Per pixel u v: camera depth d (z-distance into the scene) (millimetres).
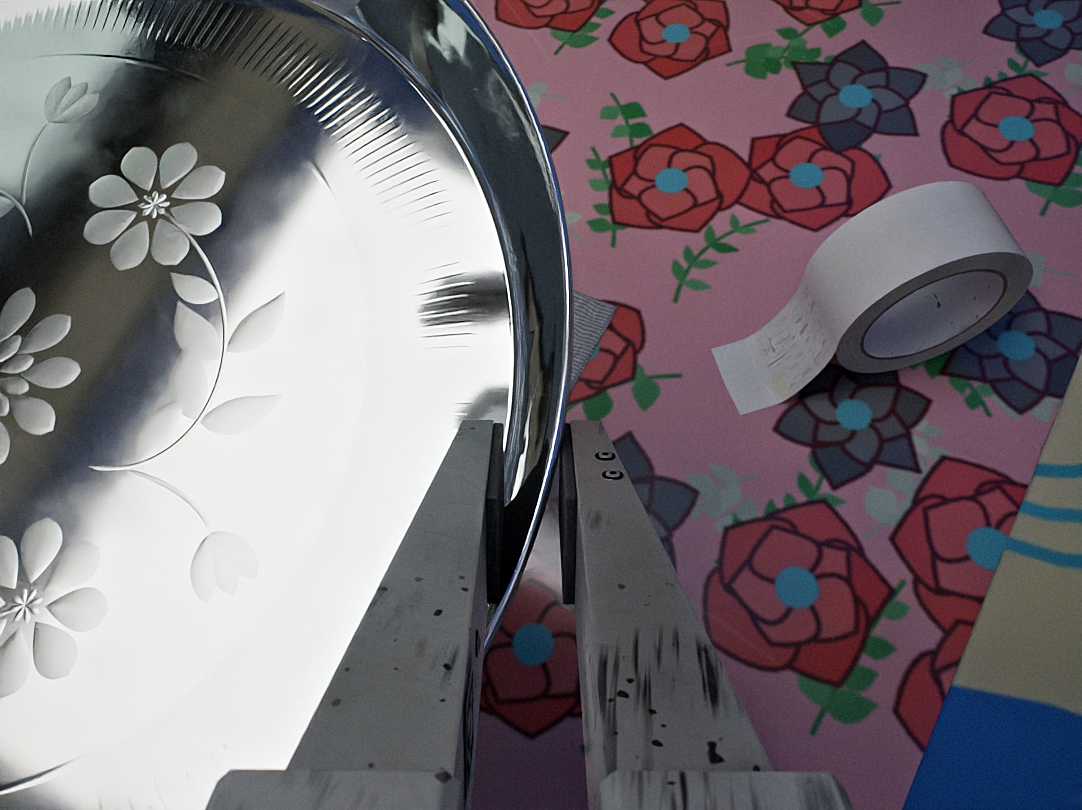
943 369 474
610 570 126
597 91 598
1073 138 534
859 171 542
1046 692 398
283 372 206
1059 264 496
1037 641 408
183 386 207
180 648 187
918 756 390
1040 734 390
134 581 193
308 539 192
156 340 212
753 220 534
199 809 176
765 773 85
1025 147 535
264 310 212
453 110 223
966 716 397
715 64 597
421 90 229
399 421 200
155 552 194
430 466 195
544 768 406
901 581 426
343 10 128
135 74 239
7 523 200
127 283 218
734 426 473
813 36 598
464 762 104
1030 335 478
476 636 124
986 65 569
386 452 197
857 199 532
